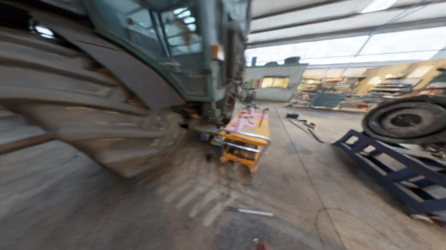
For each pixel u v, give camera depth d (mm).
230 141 1207
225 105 1122
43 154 1467
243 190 991
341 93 3456
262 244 594
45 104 384
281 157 1431
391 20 4278
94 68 532
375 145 1130
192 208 848
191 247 648
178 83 699
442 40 4468
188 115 1465
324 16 4485
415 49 4844
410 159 871
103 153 508
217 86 766
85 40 496
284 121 2759
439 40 4487
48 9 468
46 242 665
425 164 814
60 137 378
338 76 6405
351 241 675
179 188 1007
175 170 1212
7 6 646
